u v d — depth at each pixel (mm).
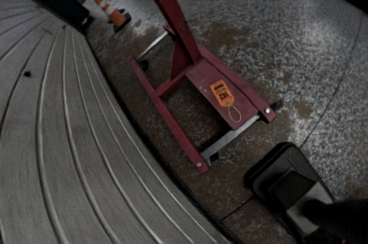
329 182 322
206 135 565
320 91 396
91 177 266
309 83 421
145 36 858
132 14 1056
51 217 120
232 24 607
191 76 476
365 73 278
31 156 156
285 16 491
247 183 466
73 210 165
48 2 919
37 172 150
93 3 2491
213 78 443
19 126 159
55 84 370
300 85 438
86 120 412
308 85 423
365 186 223
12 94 170
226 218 464
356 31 289
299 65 447
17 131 149
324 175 339
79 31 1537
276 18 512
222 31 622
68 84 452
